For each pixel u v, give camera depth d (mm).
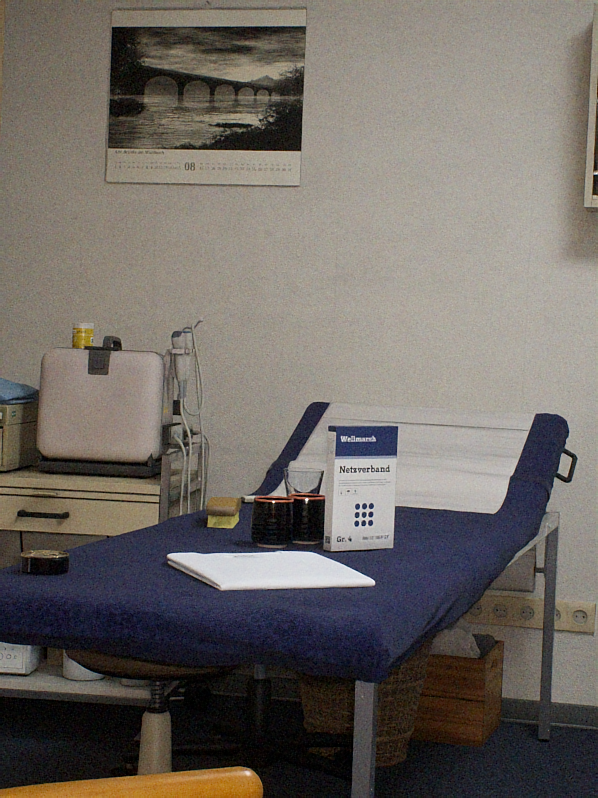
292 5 4454
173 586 2477
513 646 4376
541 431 4037
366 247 4430
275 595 2415
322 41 4438
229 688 4552
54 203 4632
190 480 4222
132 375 4019
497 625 4384
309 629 2258
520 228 4333
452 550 2983
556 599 4345
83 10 4592
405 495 3789
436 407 4401
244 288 4513
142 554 2766
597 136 4223
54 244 4637
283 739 3638
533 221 4324
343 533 2907
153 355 4033
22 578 2491
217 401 4542
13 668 3997
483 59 4340
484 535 3244
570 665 4343
